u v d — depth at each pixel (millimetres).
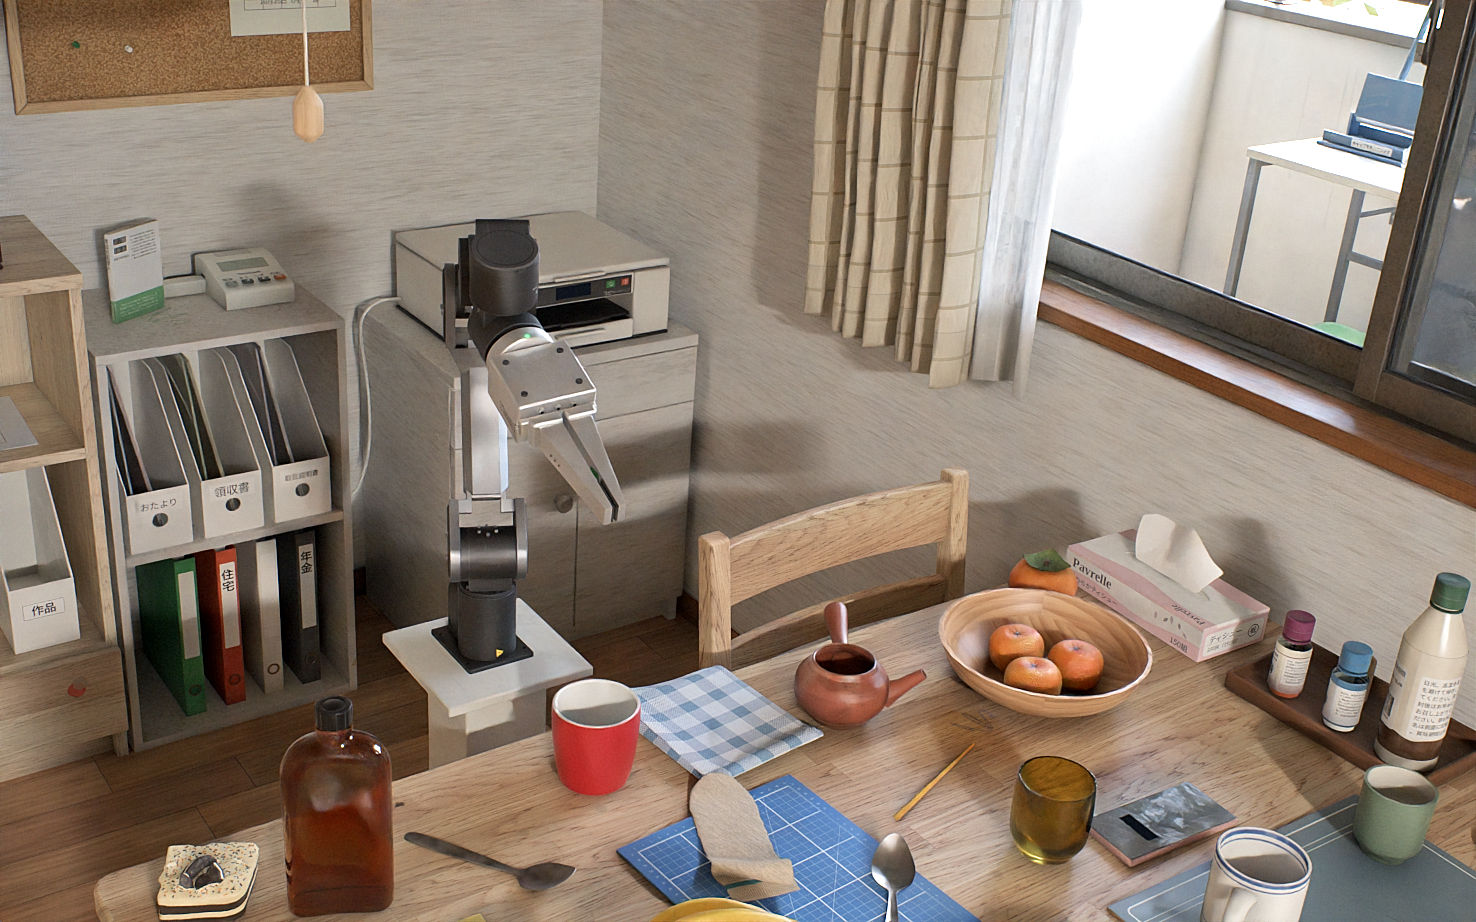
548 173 3305
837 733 1780
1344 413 2048
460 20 3068
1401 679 1750
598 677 3182
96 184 2787
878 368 2744
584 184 3365
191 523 2769
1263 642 2027
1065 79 2189
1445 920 1555
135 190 2829
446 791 1638
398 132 3078
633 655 3265
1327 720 1840
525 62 3181
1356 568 2045
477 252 1378
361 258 3130
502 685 1765
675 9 3032
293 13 2861
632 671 3210
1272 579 2155
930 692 1869
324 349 2847
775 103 2837
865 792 1685
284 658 3123
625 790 1660
